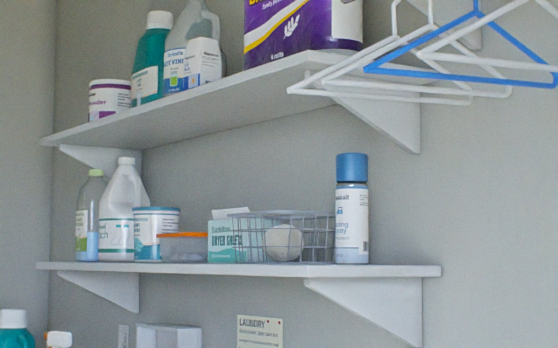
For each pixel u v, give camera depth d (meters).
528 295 1.481
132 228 2.384
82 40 3.241
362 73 1.618
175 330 2.363
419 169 1.717
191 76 1.936
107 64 3.034
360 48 1.690
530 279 1.479
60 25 3.444
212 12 2.439
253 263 1.746
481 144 1.587
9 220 3.332
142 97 2.339
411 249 1.723
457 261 1.620
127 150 2.732
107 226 2.388
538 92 1.487
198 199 2.446
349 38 1.669
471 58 1.088
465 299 1.598
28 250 3.362
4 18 3.379
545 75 1.477
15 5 3.406
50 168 3.432
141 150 2.757
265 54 1.818
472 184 1.600
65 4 3.411
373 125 1.664
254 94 1.828
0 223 3.313
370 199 1.835
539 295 1.462
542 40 1.486
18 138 3.373
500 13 1.122
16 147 3.367
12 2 3.400
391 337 1.757
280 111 2.034
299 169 2.052
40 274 3.380
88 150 2.664
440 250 1.658
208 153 2.413
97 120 2.286
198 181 2.451
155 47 2.339
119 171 2.435
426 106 1.711
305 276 1.492
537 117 1.486
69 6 3.373
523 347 1.483
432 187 1.685
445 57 1.065
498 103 1.559
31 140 3.400
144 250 2.235
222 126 2.265
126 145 2.651
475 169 1.596
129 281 2.703
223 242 1.961
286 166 2.097
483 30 1.599
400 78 1.660
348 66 1.229
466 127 1.620
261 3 1.842
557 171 1.446
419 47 1.737
